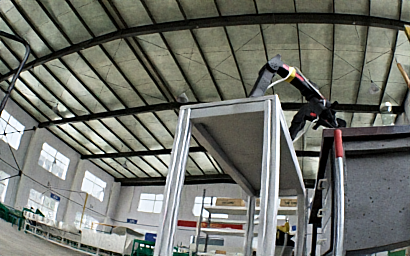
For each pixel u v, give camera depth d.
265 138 0.819
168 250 0.766
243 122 1.021
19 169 17.853
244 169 1.419
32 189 19.210
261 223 0.701
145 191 30.138
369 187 0.947
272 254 0.660
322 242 1.157
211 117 0.941
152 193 29.790
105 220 27.686
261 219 0.707
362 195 0.942
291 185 1.566
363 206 0.920
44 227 8.579
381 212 0.881
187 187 29.050
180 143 0.924
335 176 0.970
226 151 1.254
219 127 1.073
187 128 0.951
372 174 0.967
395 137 0.957
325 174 1.254
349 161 1.025
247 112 0.890
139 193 30.212
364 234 0.865
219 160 1.252
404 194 0.875
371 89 7.600
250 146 1.183
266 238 0.682
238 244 24.701
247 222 1.613
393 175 0.931
